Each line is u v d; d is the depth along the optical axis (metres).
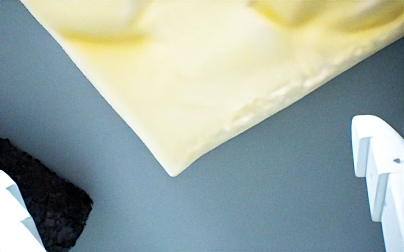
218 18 0.190
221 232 0.251
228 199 0.244
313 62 0.190
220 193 0.244
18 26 0.233
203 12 0.190
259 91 0.197
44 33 0.232
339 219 0.237
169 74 0.202
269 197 0.240
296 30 0.188
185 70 0.200
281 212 0.241
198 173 0.242
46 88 0.241
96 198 0.258
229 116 0.203
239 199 0.243
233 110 0.202
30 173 0.246
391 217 0.129
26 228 0.133
